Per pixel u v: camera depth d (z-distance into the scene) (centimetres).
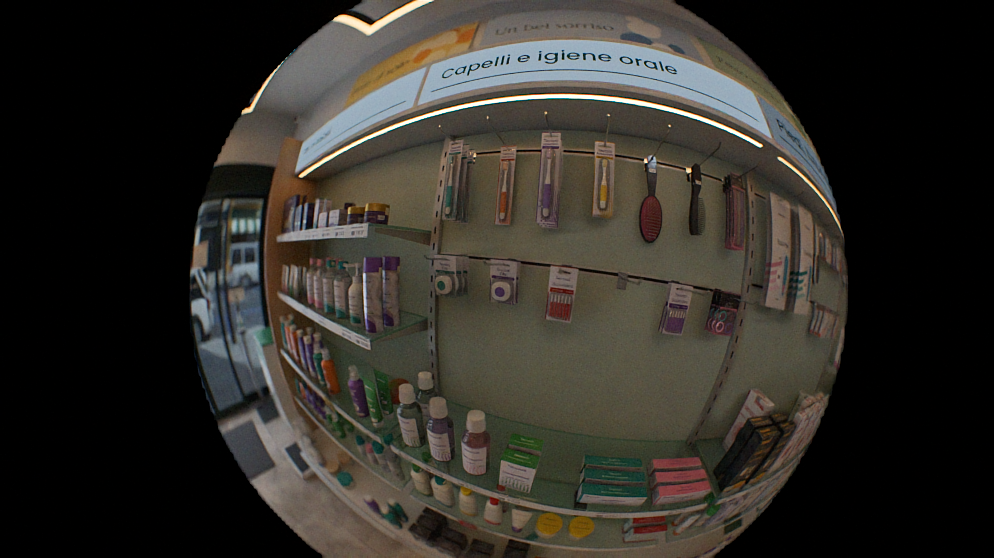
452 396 74.0
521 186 57.5
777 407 38.3
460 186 56.3
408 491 75.2
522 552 44.0
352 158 67.1
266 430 81.4
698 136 35.6
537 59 33.1
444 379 73.7
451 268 55.8
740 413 41.3
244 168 65.0
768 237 35.6
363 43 53.2
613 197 51.4
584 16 38.4
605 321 56.4
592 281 56.0
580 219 54.7
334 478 62.9
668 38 31.2
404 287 72.9
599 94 33.6
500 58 35.1
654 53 24.8
